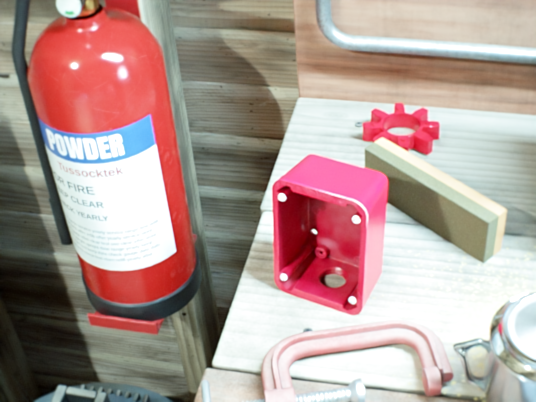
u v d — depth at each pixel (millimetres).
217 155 1244
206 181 1286
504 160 888
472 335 720
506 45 899
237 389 697
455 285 764
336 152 917
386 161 820
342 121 957
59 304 1557
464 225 775
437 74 942
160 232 1023
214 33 1107
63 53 874
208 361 1434
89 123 900
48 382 1738
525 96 935
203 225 1331
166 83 952
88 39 879
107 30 888
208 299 1399
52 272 1501
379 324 711
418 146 900
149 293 1072
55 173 984
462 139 919
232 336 739
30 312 1598
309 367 709
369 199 684
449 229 795
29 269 1510
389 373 698
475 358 701
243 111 1183
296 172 709
